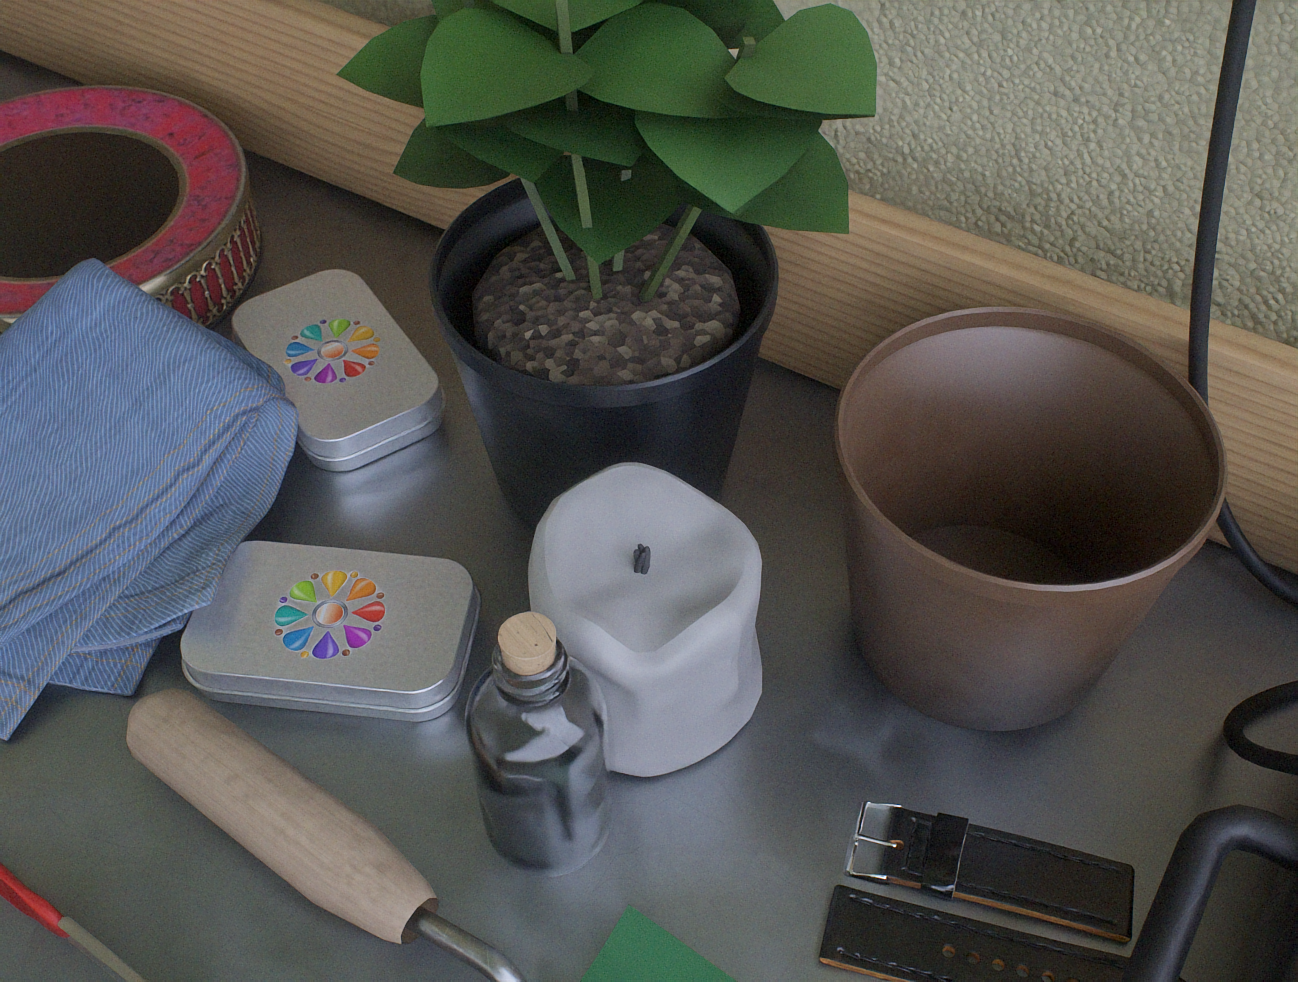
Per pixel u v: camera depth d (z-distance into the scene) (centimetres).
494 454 52.1
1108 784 47.5
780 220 41.8
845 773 47.7
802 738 48.6
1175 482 46.5
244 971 43.3
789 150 40.2
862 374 46.6
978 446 51.6
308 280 60.5
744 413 58.2
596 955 43.7
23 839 46.1
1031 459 51.5
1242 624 51.6
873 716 49.1
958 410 50.5
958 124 56.2
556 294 49.7
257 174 68.1
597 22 45.0
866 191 60.7
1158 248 55.2
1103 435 49.3
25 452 53.2
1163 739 48.6
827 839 46.2
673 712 44.9
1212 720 49.1
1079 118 53.4
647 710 44.1
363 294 60.0
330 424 55.2
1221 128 41.9
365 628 49.2
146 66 68.5
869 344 56.1
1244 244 53.3
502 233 52.9
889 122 57.8
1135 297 49.7
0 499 52.3
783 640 51.1
